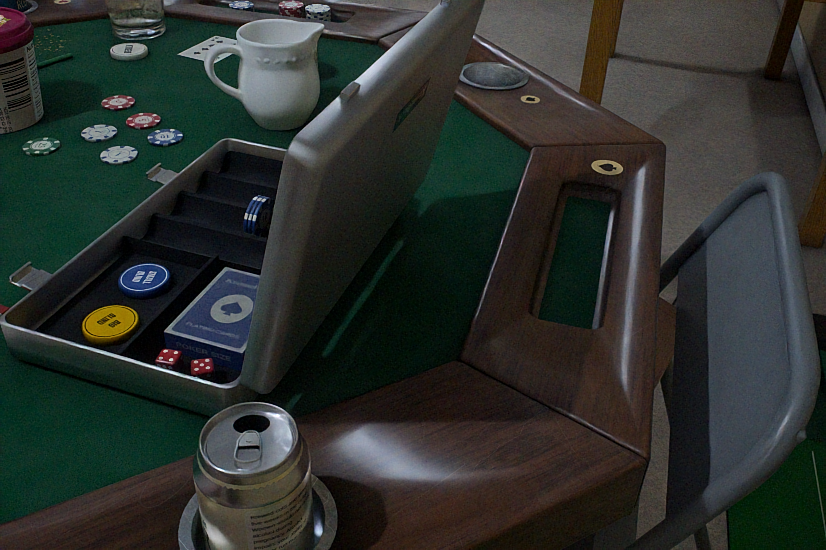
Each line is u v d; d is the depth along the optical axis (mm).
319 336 662
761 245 808
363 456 548
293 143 431
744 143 2710
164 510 507
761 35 3597
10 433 566
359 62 1146
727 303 806
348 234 565
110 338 625
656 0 3956
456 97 1050
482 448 558
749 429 642
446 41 601
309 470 470
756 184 881
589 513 552
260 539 459
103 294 681
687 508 635
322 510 511
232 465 445
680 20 3723
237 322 628
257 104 929
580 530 559
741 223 885
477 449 557
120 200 822
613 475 545
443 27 594
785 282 693
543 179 870
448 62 646
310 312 557
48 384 606
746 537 1424
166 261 723
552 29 3558
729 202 925
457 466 544
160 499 513
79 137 930
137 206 741
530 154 919
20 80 911
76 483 533
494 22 3605
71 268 669
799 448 1599
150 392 585
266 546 464
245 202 809
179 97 1028
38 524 495
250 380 541
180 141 931
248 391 578
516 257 748
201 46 1171
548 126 977
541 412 588
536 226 793
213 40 1192
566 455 556
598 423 581
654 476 1536
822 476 1543
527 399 598
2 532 489
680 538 647
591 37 2048
